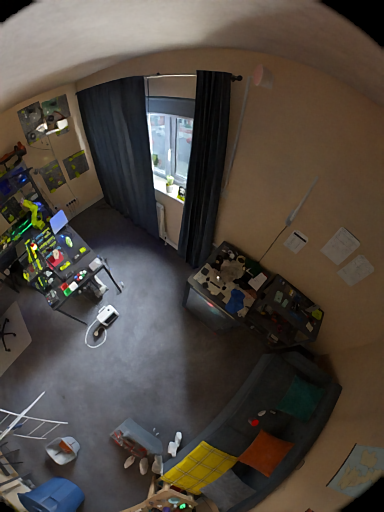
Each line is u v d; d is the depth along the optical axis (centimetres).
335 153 53.6
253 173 104.7
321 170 67.4
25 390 130.4
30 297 208.9
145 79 89.8
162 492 53.3
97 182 299.6
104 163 216.8
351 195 60.1
